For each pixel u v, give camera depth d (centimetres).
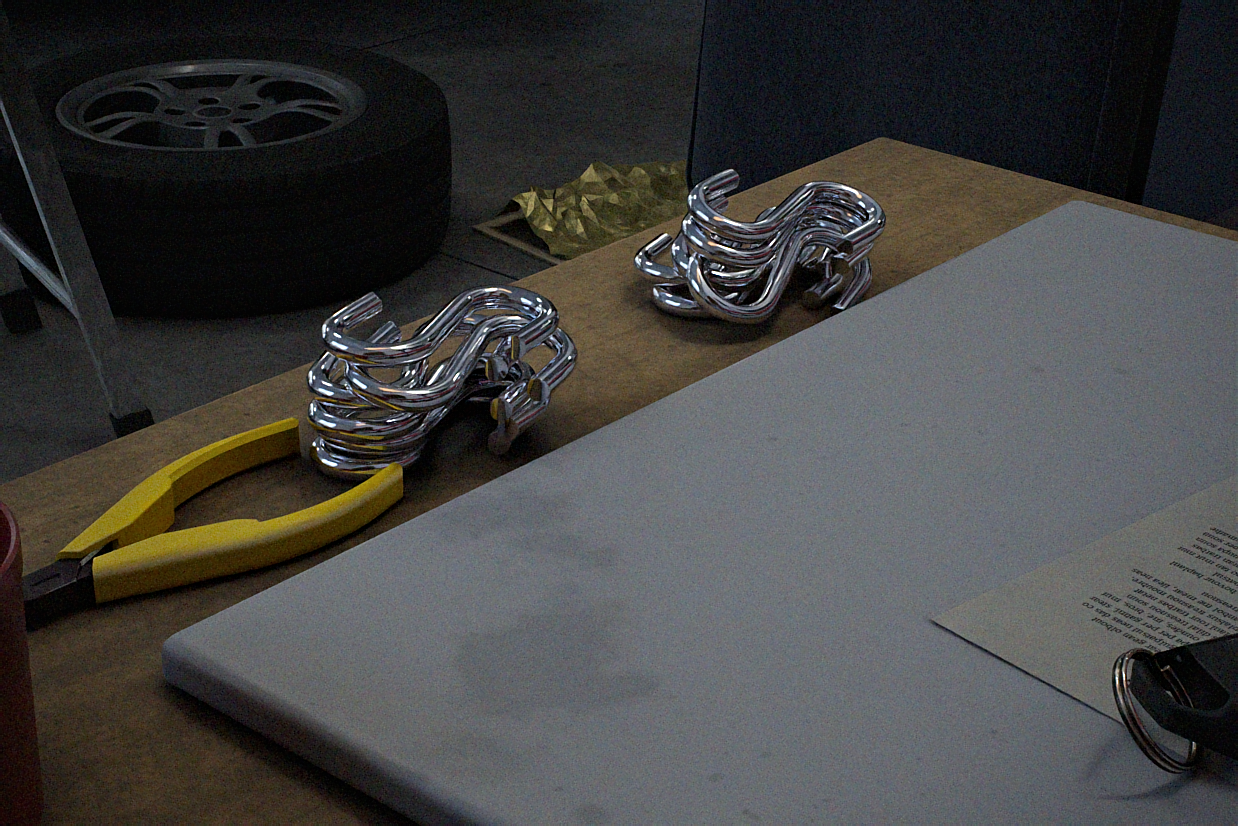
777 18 144.6
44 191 238.5
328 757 43.0
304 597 47.5
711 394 57.4
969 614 47.1
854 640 46.2
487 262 314.1
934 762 42.1
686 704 43.9
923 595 48.0
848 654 45.7
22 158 236.3
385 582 48.1
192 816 42.2
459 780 41.3
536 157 356.6
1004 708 43.9
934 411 56.6
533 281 67.5
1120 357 60.0
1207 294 64.3
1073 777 41.8
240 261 289.2
